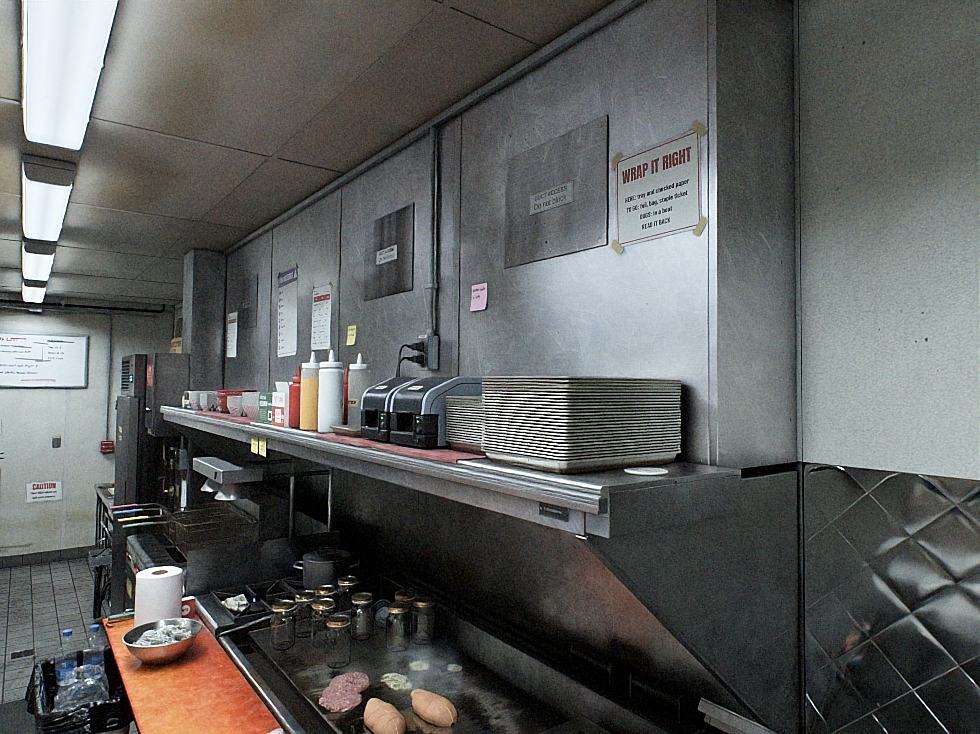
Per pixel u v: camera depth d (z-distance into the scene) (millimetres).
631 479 1011
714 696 1510
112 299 6656
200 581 2675
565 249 1539
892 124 1236
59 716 2034
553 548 1976
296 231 3100
